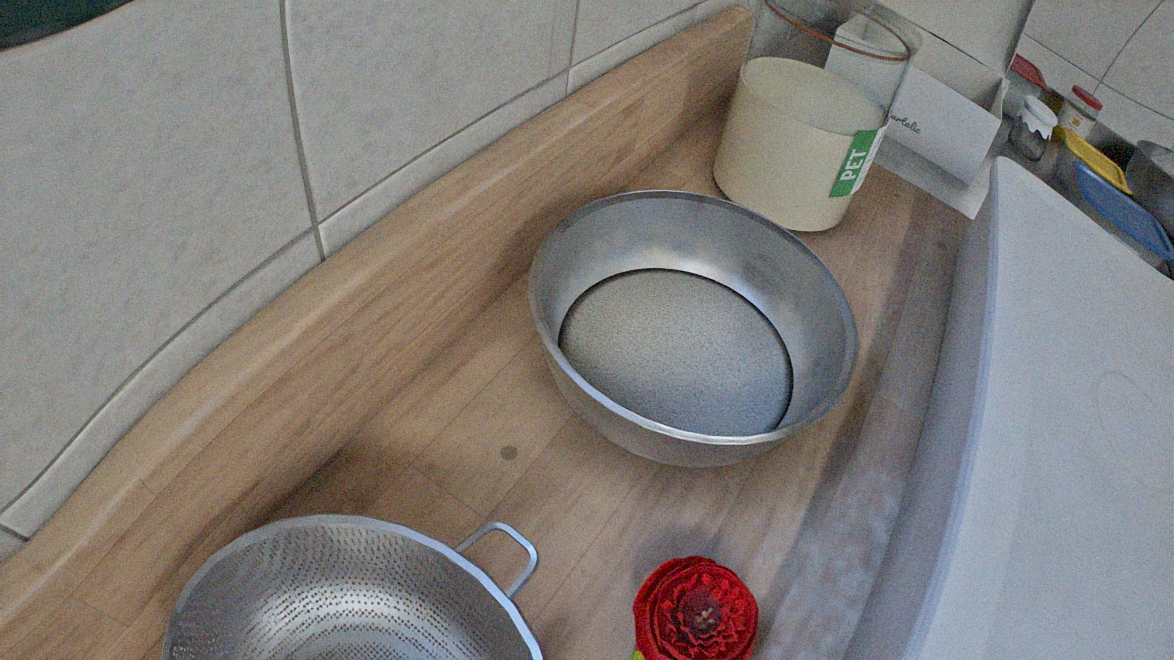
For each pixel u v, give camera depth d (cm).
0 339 13.2
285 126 21.8
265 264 24.9
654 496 32.3
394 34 24.1
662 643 25.6
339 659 24.6
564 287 37.6
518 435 33.8
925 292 45.6
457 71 29.1
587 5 35.6
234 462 24.1
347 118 24.6
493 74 31.8
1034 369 27.3
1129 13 72.1
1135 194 72.5
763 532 31.5
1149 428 25.5
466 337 37.7
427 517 30.1
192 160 18.5
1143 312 33.3
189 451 21.2
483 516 30.6
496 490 31.6
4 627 14.1
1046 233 36.7
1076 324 30.5
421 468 31.9
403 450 32.4
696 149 54.0
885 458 35.2
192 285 21.4
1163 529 21.0
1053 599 18.7
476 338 37.8
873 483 34.0
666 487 32.7
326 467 31.1
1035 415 25.2
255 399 23.8
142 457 19.4
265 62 19.1
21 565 15.1
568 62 37.6
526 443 33.6
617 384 34.8
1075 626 17.8
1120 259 37.6
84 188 14.5
